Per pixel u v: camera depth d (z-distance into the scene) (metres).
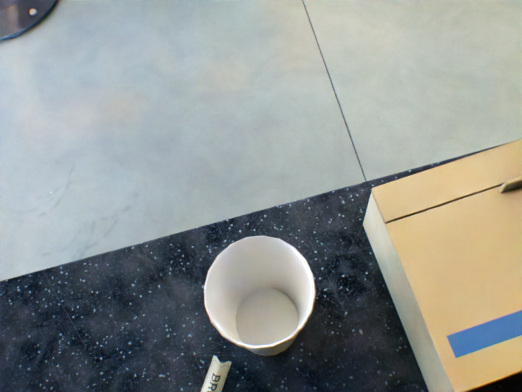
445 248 0.446
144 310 0.519
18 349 0.514
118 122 1.647
